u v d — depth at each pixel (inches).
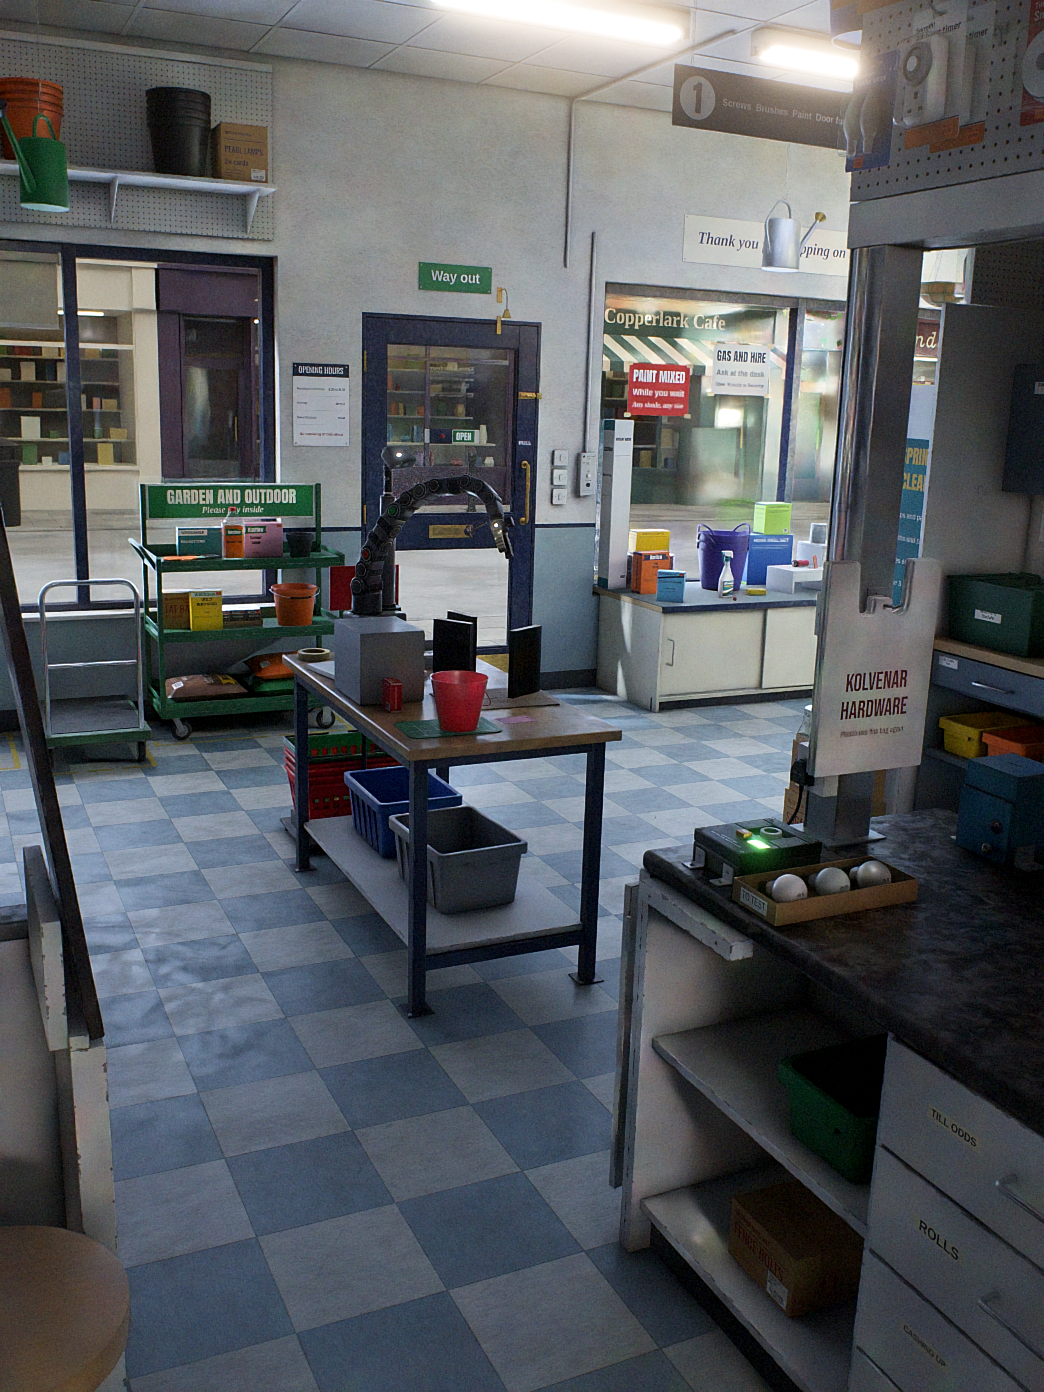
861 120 81.47
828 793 95.36
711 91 170.72
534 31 218.65
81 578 249.15
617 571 293.88
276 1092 122.14
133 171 221.87
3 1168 76.93
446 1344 89.99
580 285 276.83
